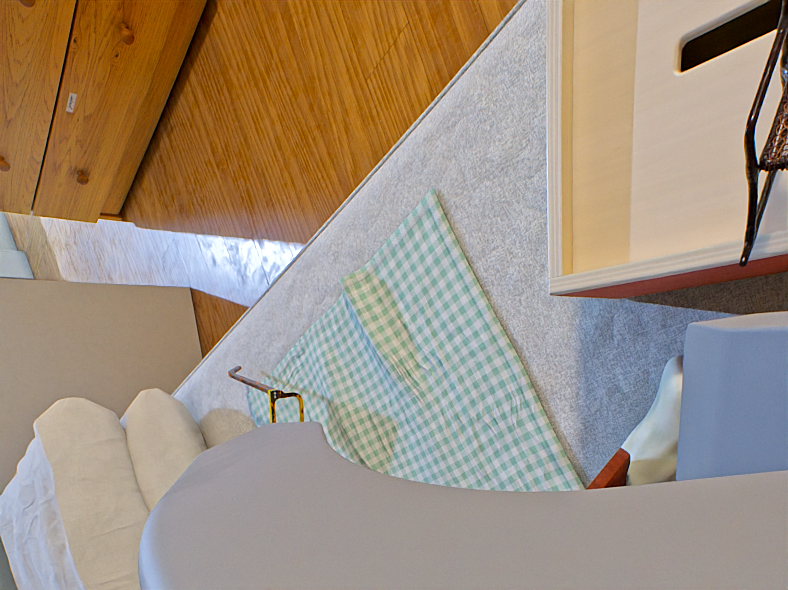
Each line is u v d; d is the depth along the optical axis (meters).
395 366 0.503
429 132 0.441
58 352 1.569
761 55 0.232
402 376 0.502
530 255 0.402
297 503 0.053
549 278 0.302
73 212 1.911
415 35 1.044
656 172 0.266
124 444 0.735
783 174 0.234
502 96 0.391
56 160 1.684
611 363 0.379
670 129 0.258
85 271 2.414
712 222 0.255
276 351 0.644
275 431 0.092
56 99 1.513
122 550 0.692
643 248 0.277
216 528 0.053
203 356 1.867
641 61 0.261
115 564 0.684
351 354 0.553
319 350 0.579
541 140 0.378
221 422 0.769
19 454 1.517
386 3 1.072
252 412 0.704
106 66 1.459
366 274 0.511
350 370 0.558
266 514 0.052
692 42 0.305
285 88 1.312
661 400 0.312
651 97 0.261
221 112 1.502
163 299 1.767
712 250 0.247
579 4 0.274
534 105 0.376
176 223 1.795
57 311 1.562
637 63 0.262
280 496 0.056
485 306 0.435
